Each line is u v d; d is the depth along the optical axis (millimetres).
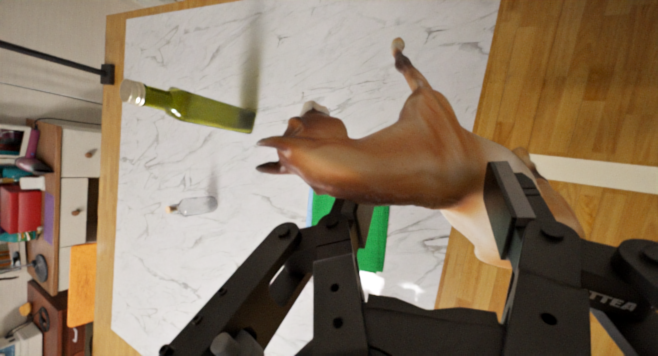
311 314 468
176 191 630
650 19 265
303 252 91
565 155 300
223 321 68
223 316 69
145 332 721
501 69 324
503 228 86
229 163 545
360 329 54
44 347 1540
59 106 1608
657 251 57
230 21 526
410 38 371
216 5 542
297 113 463
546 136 307
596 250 67
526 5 310
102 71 725
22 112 1478
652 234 271
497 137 329
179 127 614
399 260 392
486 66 331
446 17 349
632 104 274
